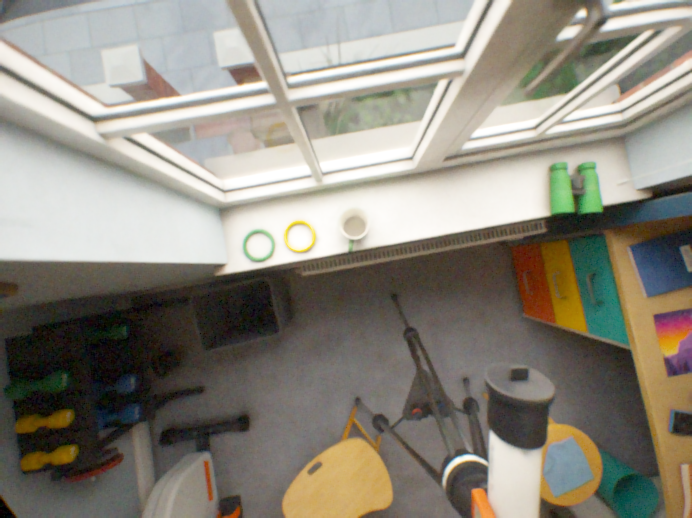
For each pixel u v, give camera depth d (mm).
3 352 1118
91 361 1366
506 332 1714
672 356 977
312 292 1733
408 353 1712
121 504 1478
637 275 990
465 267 1735
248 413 1700
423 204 848
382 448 1685
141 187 541
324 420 1696
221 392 1708
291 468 1683
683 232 992
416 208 848
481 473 689
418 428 1690
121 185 494
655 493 1425
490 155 805
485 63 389
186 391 1680
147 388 1358
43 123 354
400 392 1701
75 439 1075
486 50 363
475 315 1720
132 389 1313
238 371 1713
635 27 397
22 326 1194
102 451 1249
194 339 1724
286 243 834
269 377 1710
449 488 712
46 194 371
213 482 1549
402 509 1668
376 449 1579
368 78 408
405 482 1675
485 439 1684
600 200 793
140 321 1373
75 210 404
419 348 1209
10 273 407
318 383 1707
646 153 801
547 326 1714
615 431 1682
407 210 848
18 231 333
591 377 1698
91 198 433
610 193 846
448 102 490
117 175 490
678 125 718
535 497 479
